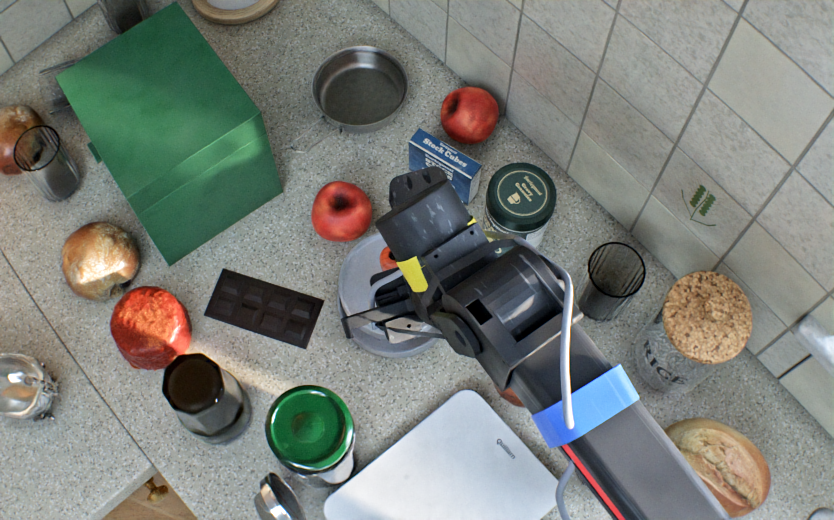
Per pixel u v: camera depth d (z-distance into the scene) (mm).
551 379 537
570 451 541
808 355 924
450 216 617
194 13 1212
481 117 1069
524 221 954
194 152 906
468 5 1015
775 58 667
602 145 991
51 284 1051
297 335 1021
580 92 953
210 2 1193
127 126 919
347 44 1187
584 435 522
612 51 852
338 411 842
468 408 976
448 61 1158
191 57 953
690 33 736
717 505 501
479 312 571
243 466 967
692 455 897
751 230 857
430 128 1134
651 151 917
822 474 955
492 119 1081
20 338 1022
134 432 980
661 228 1006
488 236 650
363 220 1033
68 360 1013
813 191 734
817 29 604
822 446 969
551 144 1088
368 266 997
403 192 700
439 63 1174
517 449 958
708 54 735
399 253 628
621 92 889
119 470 962
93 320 1033
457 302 557
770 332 949
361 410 993
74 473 959
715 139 810
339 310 1018
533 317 557
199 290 1049
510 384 574
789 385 984
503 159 1117
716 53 725
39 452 967
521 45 984
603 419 524
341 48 1184
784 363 965
